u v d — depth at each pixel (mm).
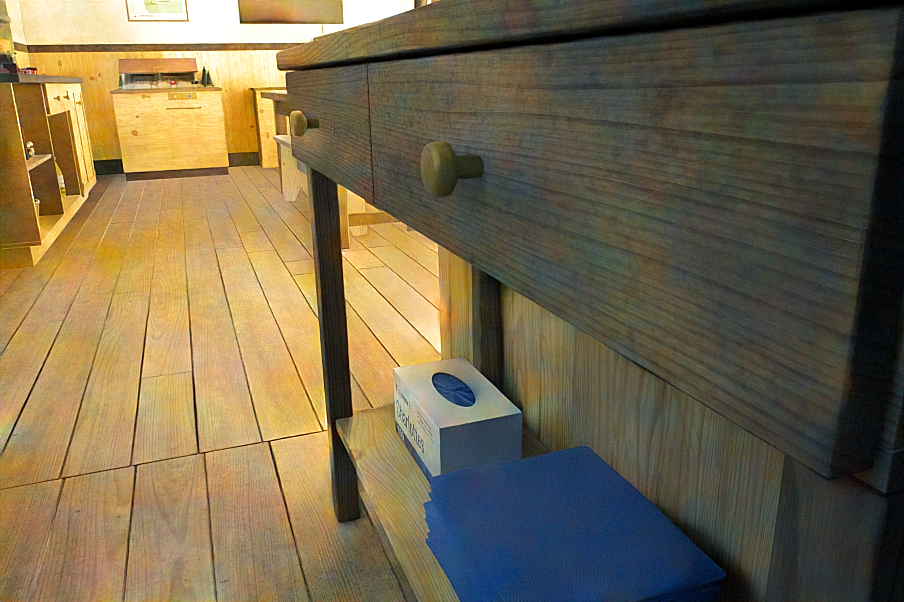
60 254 3651
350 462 1348
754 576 804
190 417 1830
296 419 1806
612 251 312
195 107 6396
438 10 452
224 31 6925
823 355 211
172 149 6426
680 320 273
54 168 4014
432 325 2474
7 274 3279
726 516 838
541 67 352
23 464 1618
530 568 748
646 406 966
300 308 2689
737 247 240
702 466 868
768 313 230
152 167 6409
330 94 838
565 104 334
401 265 3279
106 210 4915
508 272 420
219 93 6434
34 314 2692
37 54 6447
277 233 4033
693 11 237
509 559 763
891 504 225
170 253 3617
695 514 893
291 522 1388
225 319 2583
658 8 250
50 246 3841
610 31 310
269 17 6972
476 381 1167
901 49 180
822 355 212
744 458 797
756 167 227
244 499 1464
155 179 6465
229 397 1941
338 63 768
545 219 368
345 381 1299
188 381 2052
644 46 273
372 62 656
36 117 3916
